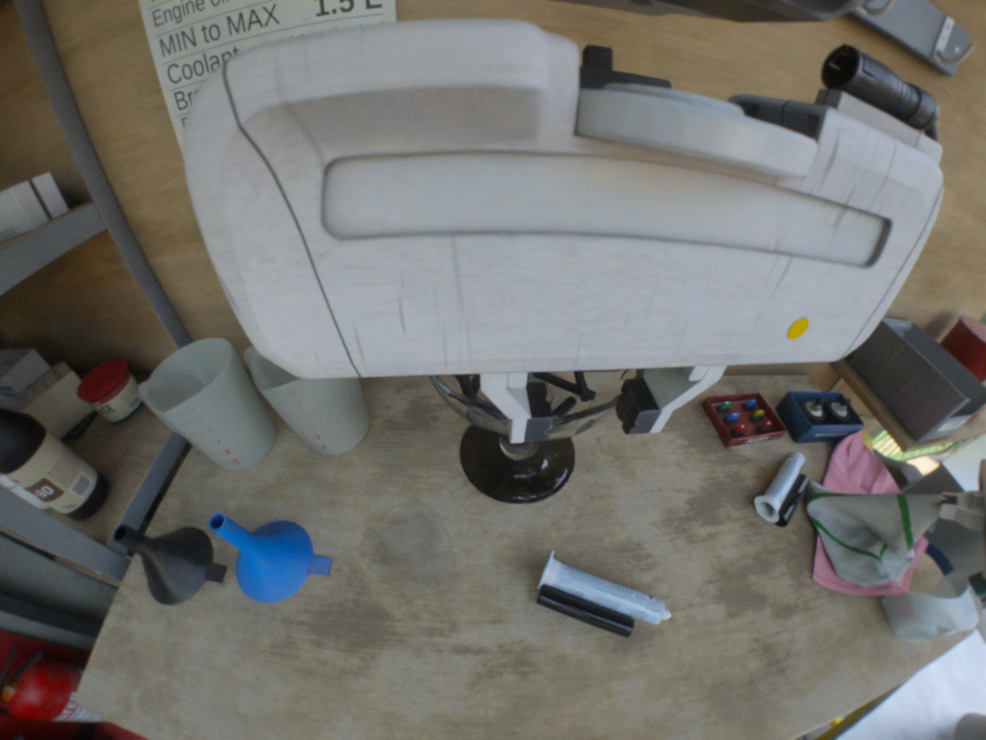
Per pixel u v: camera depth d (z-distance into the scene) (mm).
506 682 270
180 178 330
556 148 51
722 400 544
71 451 320
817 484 409
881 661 228
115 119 260
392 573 348
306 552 350
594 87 86
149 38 210
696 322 79
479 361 83
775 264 68
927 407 390
